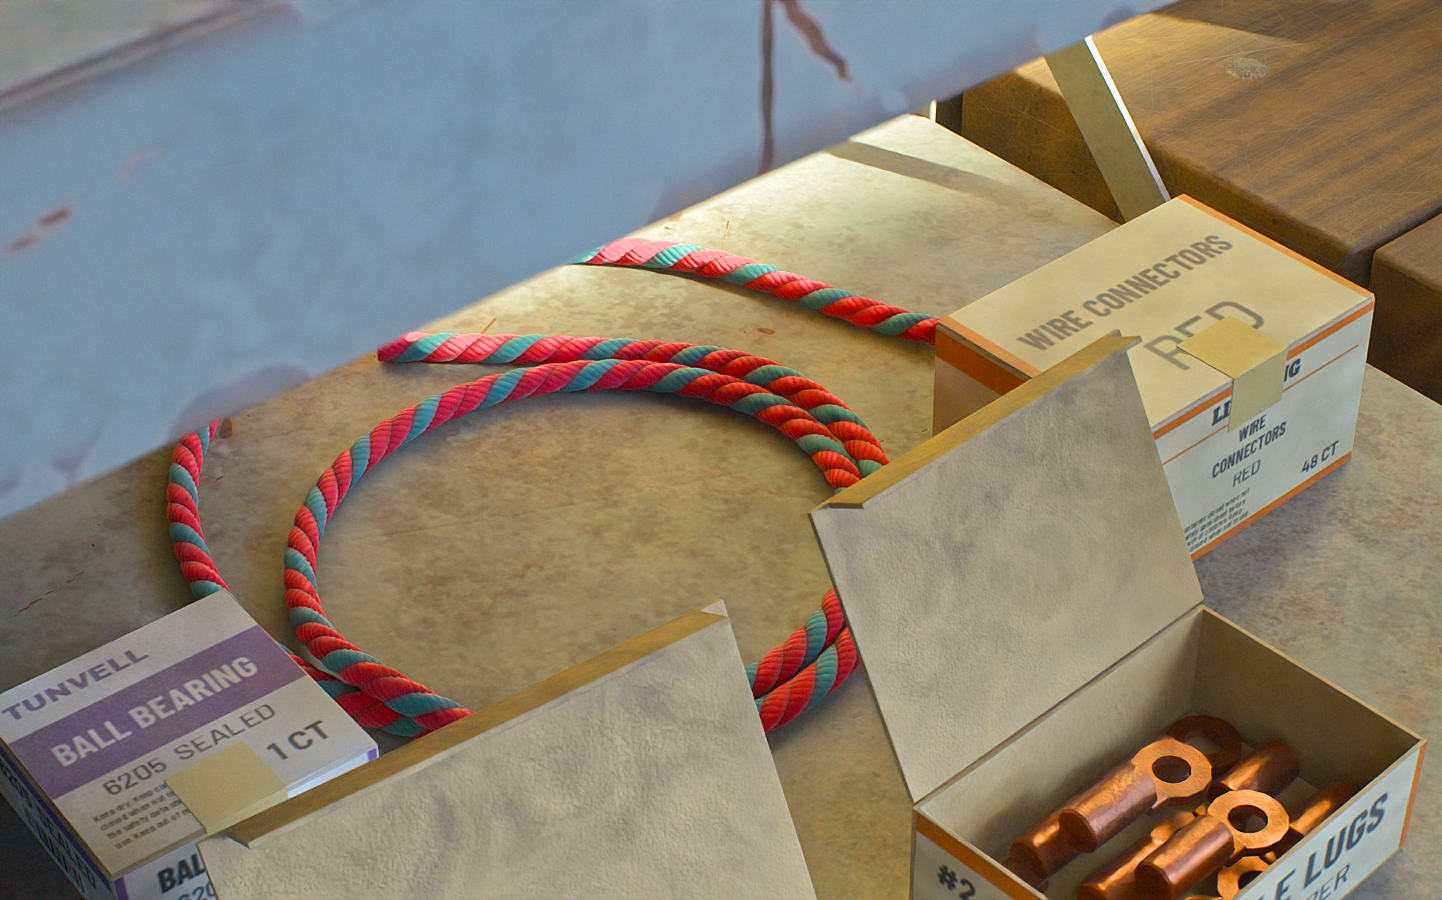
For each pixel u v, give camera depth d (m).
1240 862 0.580
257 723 0.595
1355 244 0.806
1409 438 0.721
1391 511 0.694
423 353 0.753
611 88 0.181
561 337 0.752
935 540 0.560
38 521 0.700
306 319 0.172
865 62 0.197
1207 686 0.621
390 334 0.178
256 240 0.166
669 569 0.680
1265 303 0.676
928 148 0.855
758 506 0.701
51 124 0.152
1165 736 0.602
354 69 0.165
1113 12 0.214
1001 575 0.571
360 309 0.175
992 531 0.569
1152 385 0.647
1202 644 0.616
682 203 0.191
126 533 0.695
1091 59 0.799
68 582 0.679
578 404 0.740
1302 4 0.940
